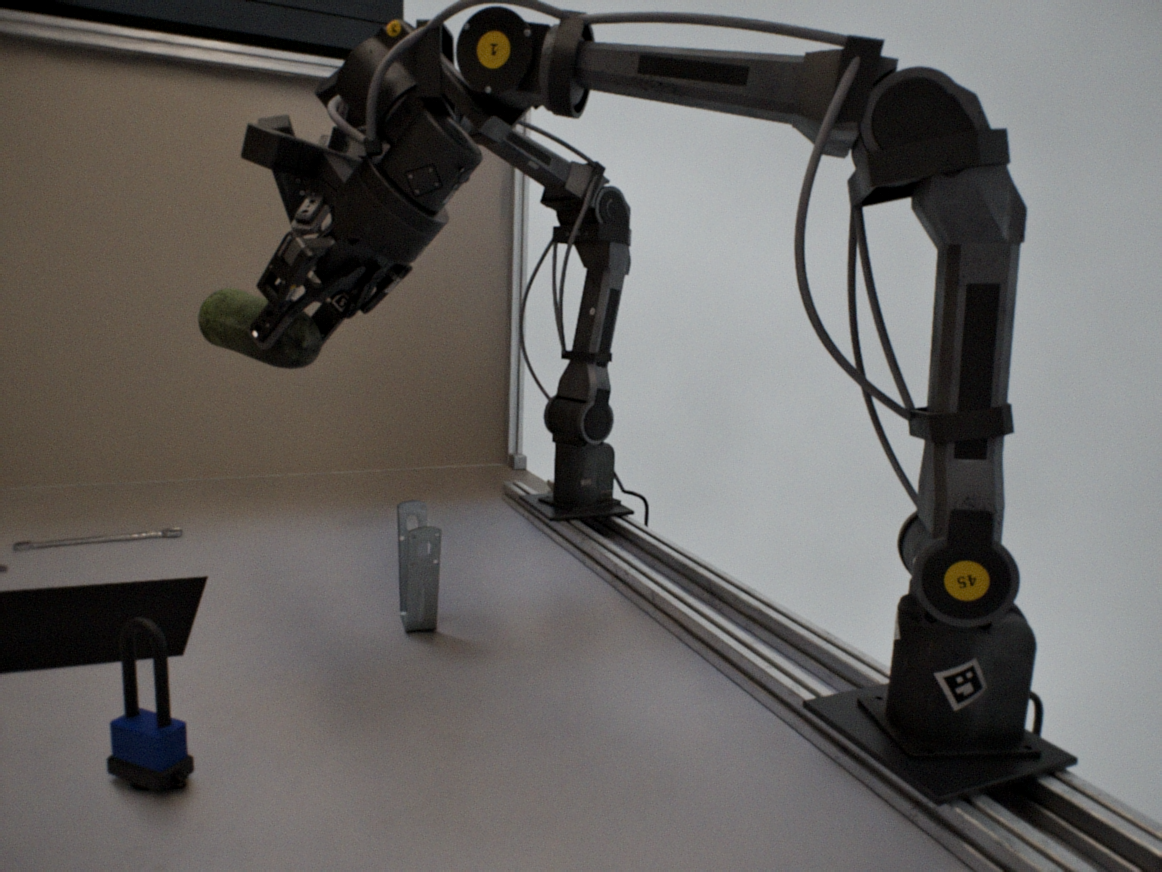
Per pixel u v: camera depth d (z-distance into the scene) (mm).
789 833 500
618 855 475
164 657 506
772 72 503
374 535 1076
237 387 1347
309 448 1412
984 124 465
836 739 586
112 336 1262
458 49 541
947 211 481
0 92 1153
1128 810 487
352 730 598
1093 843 485
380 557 988
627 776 554
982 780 502
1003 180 474
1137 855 461
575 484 1109
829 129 476
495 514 1202
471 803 518
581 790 536
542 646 754
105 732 583
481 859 467
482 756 571
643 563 1004
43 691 637
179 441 1326
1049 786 510
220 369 1332
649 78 522
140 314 1272
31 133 1175
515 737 597
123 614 789
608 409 1104
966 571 503
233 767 547
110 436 1285
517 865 463
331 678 677
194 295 1298
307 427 1404
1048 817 511
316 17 2857
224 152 1279
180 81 1239
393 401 1457
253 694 645
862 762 560
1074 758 532
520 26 528
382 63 544
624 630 798
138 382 1287
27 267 1202
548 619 818
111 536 1012
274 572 922
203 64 1244
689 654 749
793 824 509
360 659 714
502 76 536
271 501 1226
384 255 590
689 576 918
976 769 514
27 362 1223
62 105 1184
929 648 528
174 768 515
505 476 1457
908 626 540
